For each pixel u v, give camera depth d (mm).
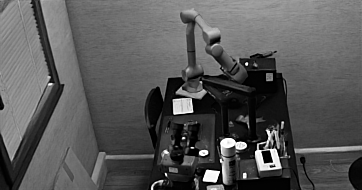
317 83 3158
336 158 3409
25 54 2392
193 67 2883
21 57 2330
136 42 3099
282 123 2365
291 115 3301
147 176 3527
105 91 3305
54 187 2643
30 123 2420
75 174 2886
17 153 2231
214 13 2961
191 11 2653
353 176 2601
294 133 3376
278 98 2836
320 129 3344
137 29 3052
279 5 2902
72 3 2988
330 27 2948
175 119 2764
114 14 3009
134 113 3382
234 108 2798
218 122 2707
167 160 1942
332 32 2964
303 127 3345
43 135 2577
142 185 3455
